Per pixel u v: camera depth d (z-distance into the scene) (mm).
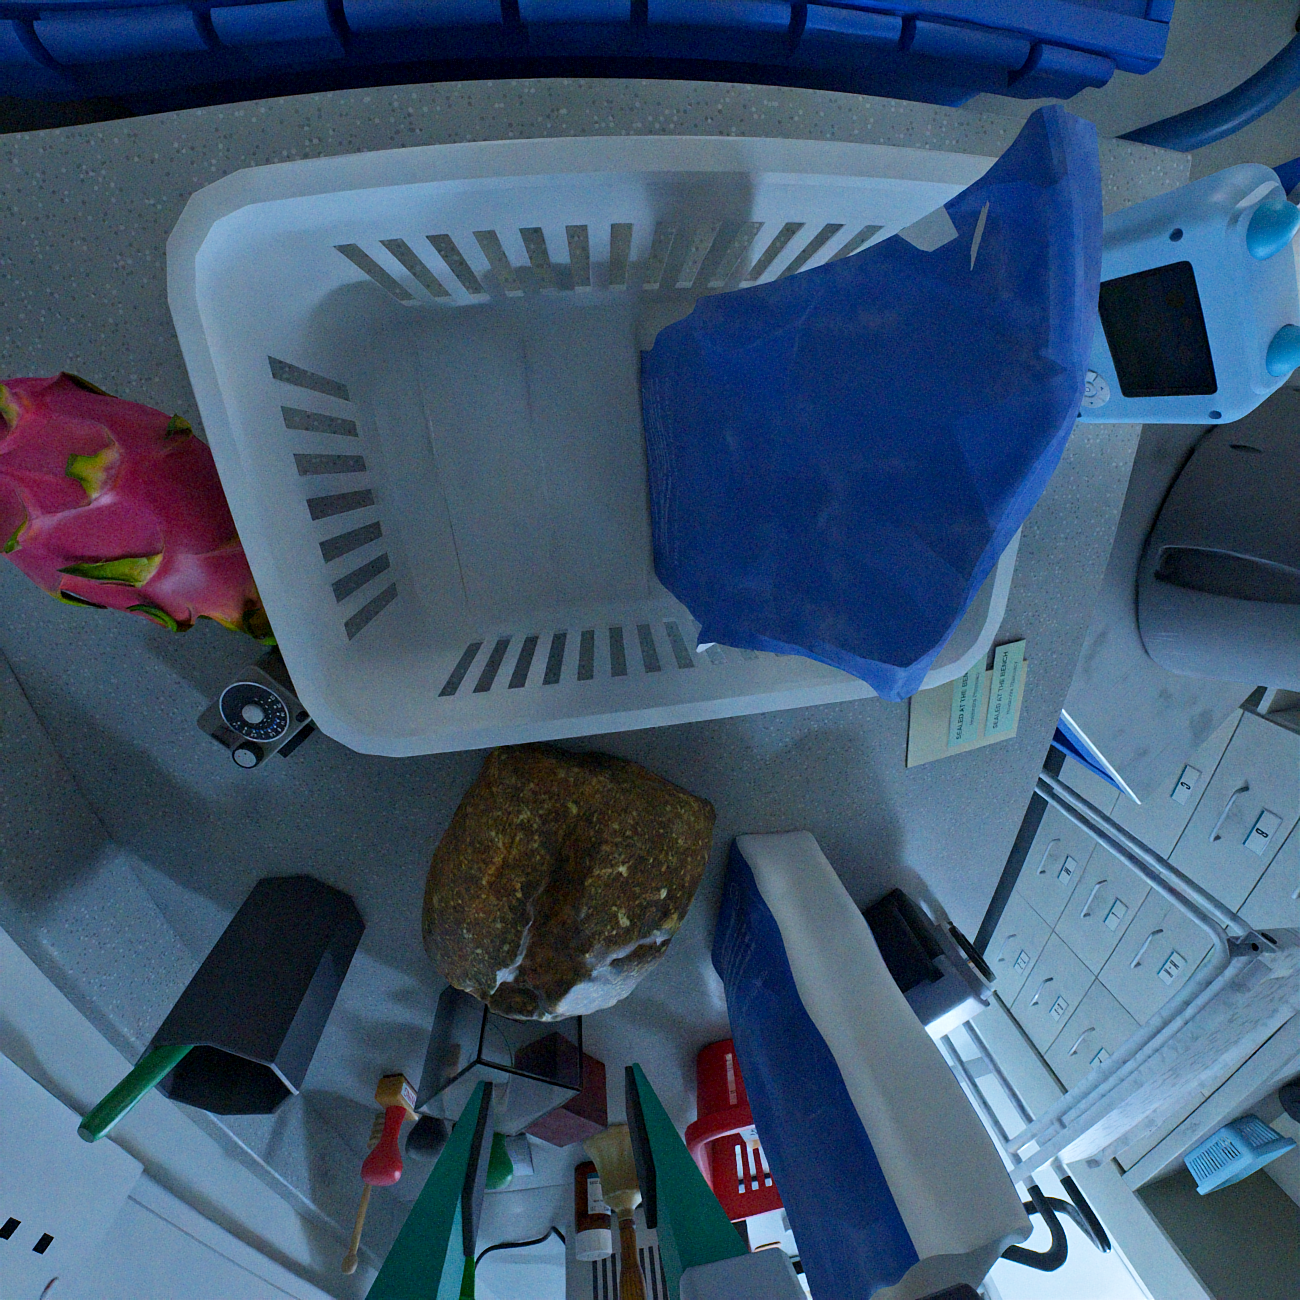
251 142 150
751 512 118
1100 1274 1672
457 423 195
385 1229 439
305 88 214
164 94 198
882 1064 191
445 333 182
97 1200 178
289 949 237
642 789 238
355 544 210
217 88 202
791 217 135
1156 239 138
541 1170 476
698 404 123
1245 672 298
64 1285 162
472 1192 75
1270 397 275
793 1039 211
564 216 128
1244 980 599
